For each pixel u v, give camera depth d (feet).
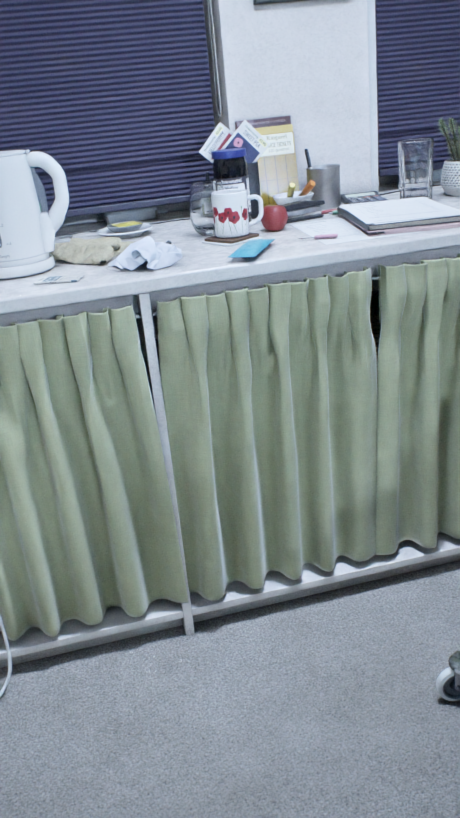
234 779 4.607
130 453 5.359
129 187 6.730
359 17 6.565
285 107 6.674
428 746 4.696
